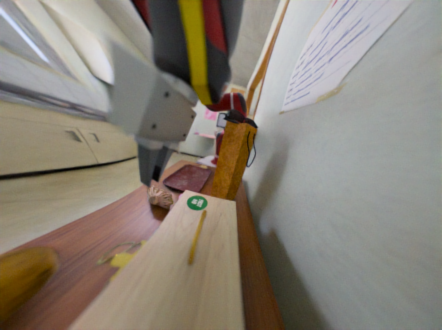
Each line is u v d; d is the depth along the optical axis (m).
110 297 0.089
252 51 1.160
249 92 1.590
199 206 0.220
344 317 0.120
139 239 0.189
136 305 0.086
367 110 0.123
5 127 0.888
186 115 0.146
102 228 0.200
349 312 0.117
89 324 0.084
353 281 0.112
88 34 1.242
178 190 0.397
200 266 0.107
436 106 0.100
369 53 0.147
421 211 0.092
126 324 0.083
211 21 0.084
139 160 0.111
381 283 0.102
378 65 0.135
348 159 0.122
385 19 0.151
